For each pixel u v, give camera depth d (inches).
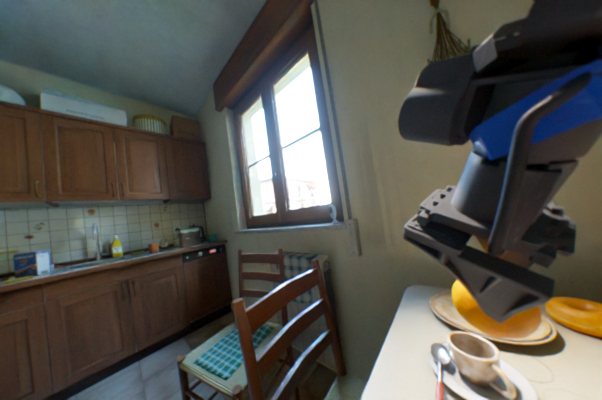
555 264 19.08
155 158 69.74
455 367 10.72
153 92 74.93
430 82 6.06
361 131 33.49
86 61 57.25
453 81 5.43
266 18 46.42
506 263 5.14
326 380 39.89
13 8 41.55
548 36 3.48
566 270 18.59
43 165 48.88
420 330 14.55
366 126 32.76
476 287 6.26
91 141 56.55
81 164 54.31
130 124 74.67
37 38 48.54
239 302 14.98
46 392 39.40
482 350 10.30
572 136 3.67
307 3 38.45
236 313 14.79
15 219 50.59
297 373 18.39
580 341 11.20
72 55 54.65
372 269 33.91
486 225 5.40
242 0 47.45
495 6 20.63
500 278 4.91
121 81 67.00
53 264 50.56
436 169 26.04
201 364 28.16
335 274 39.85
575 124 3.33
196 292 66.67
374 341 34.49
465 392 8.99
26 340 38.58
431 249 6.71
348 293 37.87
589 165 17.19
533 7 3.38
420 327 14.89
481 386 9.40
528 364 10.31
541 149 3.99
